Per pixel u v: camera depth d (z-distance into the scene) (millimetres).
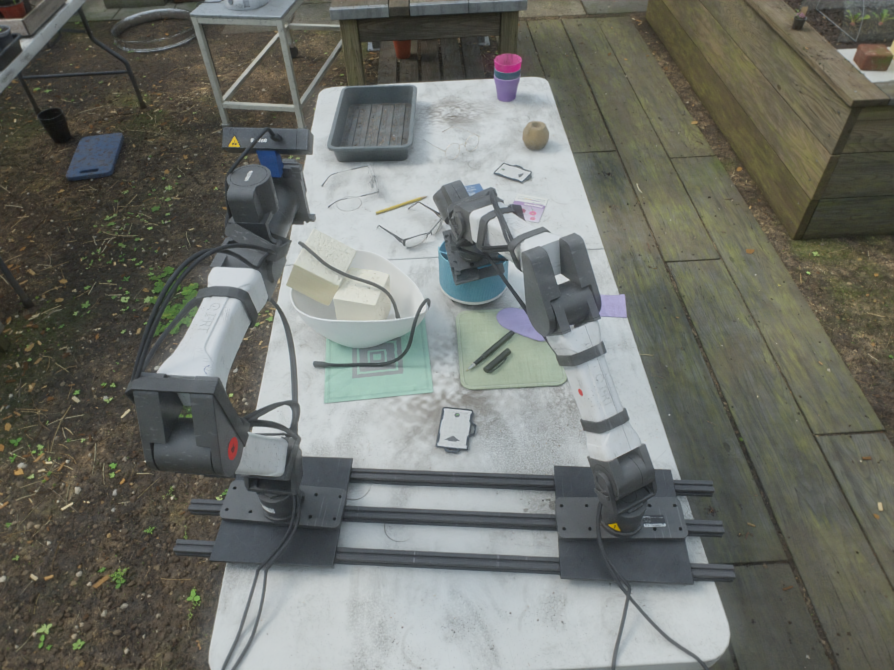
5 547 1862
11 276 2443
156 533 1875
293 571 1019
